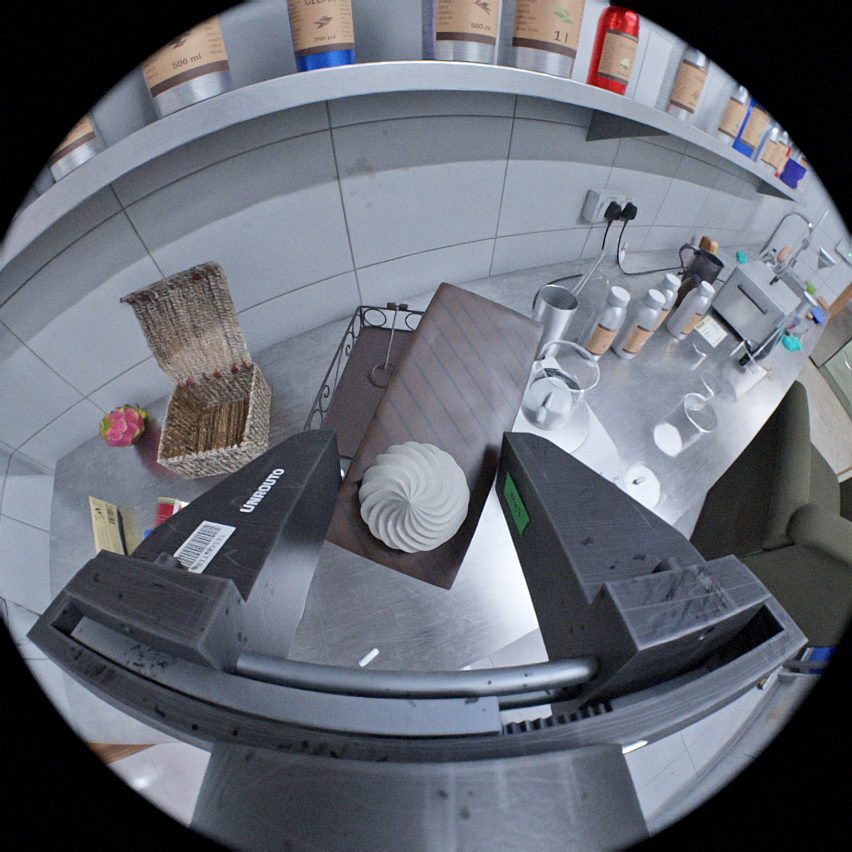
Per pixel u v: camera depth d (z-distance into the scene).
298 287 0.490
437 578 0.106
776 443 0.897
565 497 0.074
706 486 0.423
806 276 0.965
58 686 0.227
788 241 0.982
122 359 0.397
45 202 0.088
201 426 0.476
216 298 0.364
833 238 0.677
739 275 0.536
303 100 0.144
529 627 0.342
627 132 0.332
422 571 0.106
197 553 0.051
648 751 0.734
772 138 0.283
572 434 0.386
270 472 0.081
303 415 0.487
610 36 0.154
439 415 0.119
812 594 0.519
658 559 0.052
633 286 0.677
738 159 0.294
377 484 0.094
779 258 1.030
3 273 0.156
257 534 0.059
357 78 0.144
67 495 0.398
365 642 0.335
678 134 0.246
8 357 0.231
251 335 0.521
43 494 0.407
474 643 0.335
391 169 0.380
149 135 0.108
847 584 0.380
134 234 0.268
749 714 0.692
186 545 0.052
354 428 0.461
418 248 0.529
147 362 0.435
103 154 0.096
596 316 0.471
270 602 0.052
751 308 0.542
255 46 0.159
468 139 0.372
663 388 0.520
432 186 0.429
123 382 0.430
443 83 0.165
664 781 0.628
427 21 0.135
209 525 0.059
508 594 0.364
